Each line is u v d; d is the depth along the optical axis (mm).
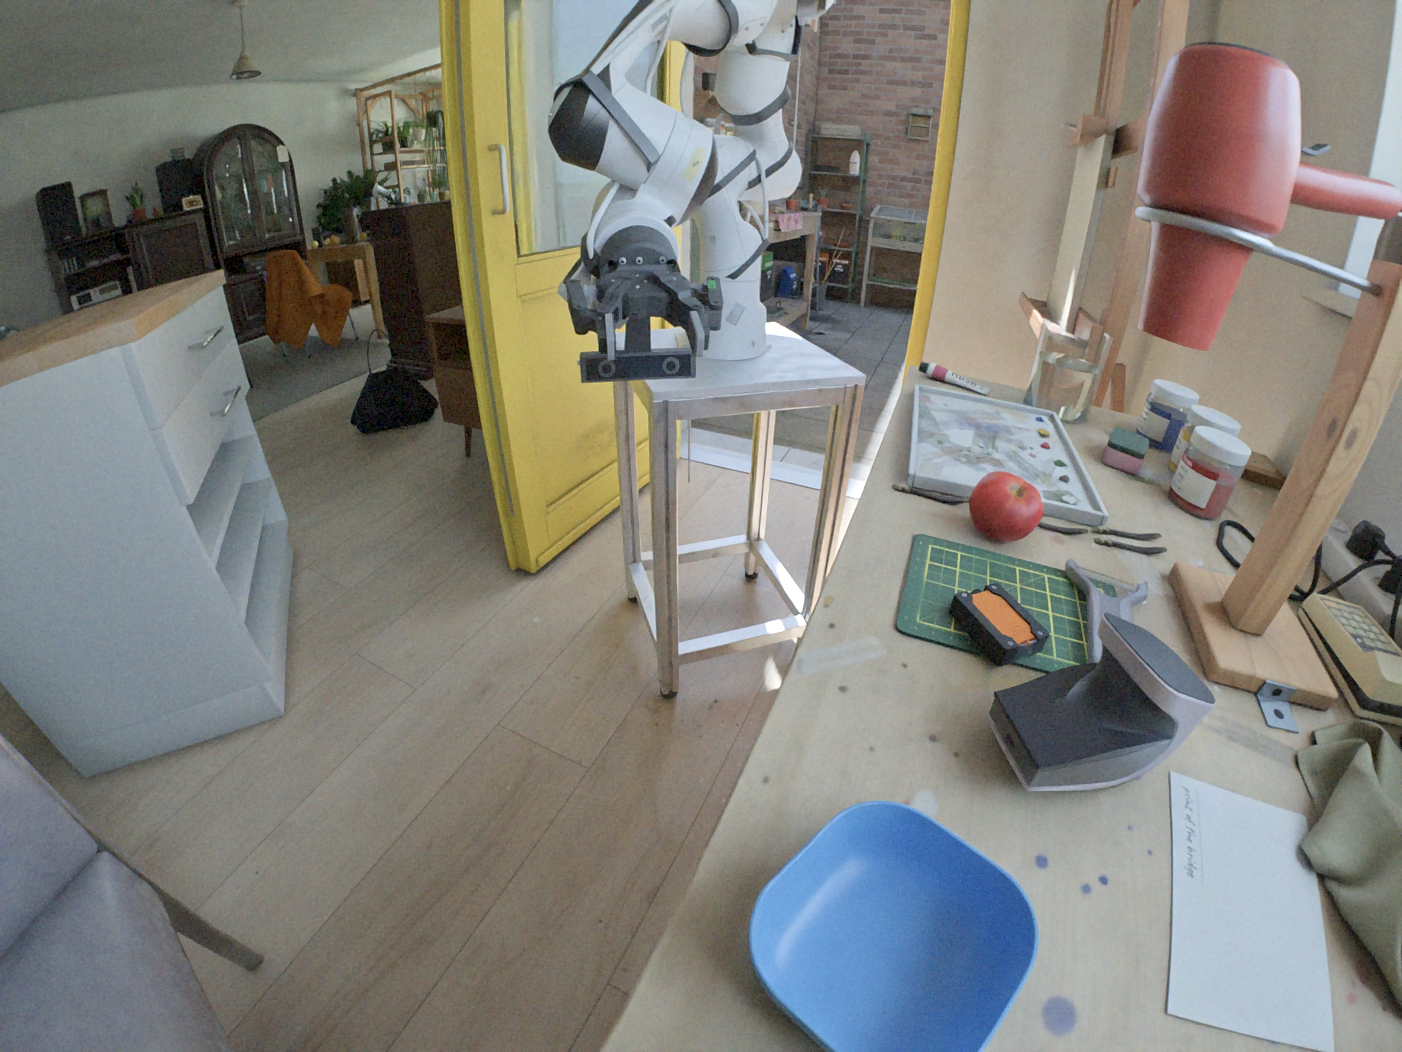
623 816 1005
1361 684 279
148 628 850
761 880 234
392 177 5574
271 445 2345
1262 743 276
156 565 819
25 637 684
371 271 3677
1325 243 569
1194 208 231
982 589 411
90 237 2694
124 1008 289
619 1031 176
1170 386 656
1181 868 217
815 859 218
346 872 841
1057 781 247
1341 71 457
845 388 967
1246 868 209
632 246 465
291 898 776
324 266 5187
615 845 953
